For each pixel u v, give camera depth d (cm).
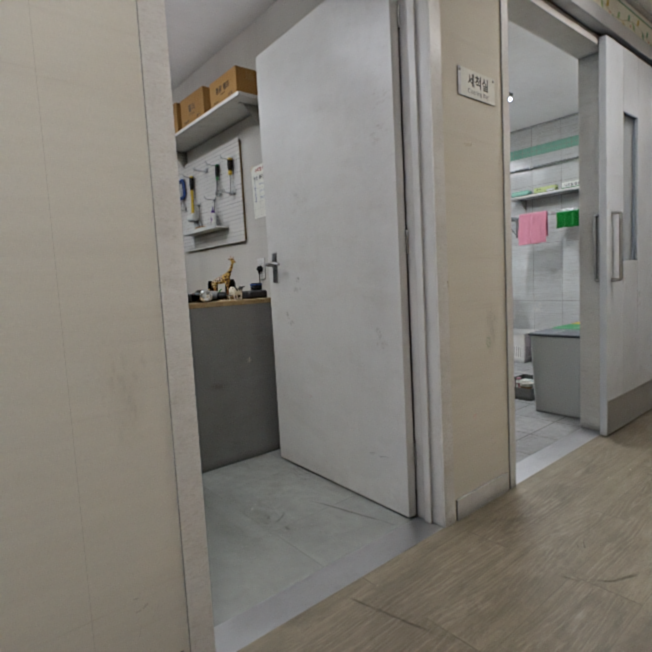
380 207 179.4
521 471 222.1
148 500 106.3
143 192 103.4
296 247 225.3
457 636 123.1
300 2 236.9
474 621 128.0
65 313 94.6
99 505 99.8
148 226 104.3
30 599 92.4
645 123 279.6
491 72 185.9
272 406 265.5
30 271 90.6
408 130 171.1
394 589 142.9
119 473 102.2
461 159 175.5
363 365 195.6
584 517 178.2
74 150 94.6
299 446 240.0
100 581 100.5
